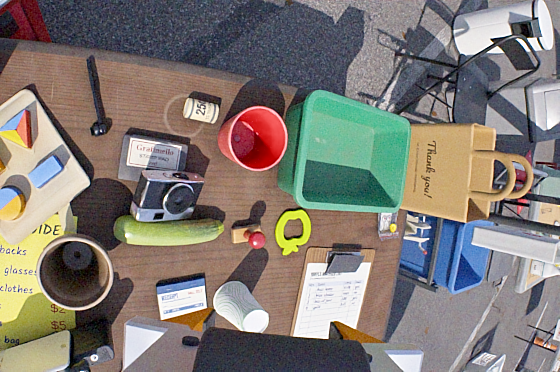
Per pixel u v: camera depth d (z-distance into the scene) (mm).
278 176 681
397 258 922
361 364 73
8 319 448
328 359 74
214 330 81
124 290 555
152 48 1198
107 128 498
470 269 1498
